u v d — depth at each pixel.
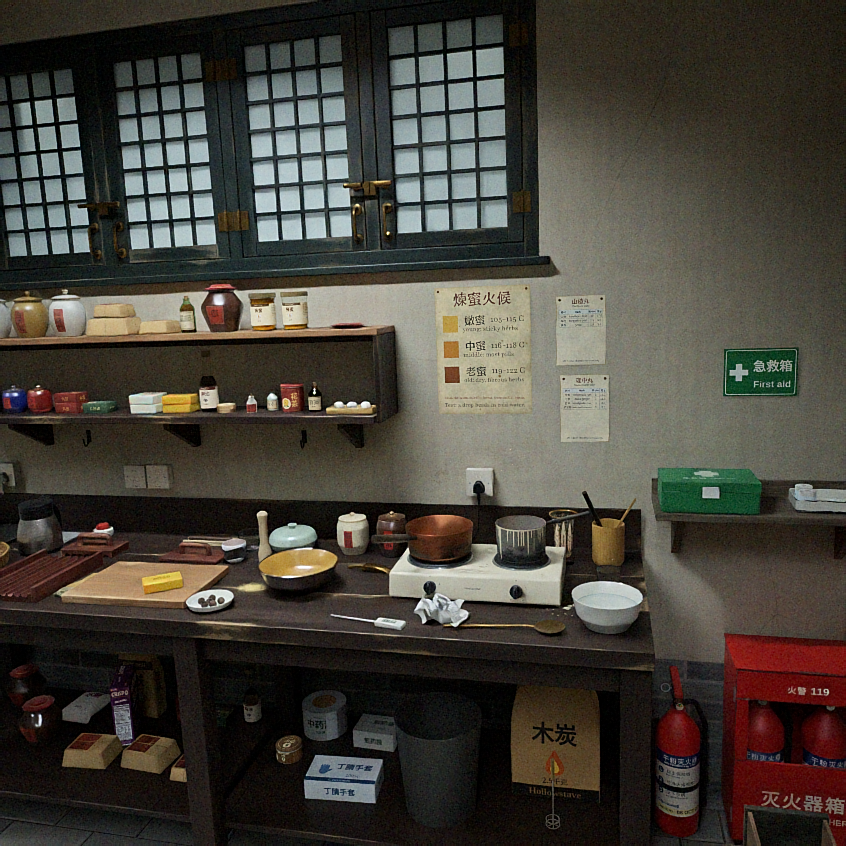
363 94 2.332
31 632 2.159
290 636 1.910
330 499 2.585
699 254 2.184
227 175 2.478
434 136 2.326
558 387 2.342
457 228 2.358
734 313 2.189
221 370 2.596
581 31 2.154
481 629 1.855
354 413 2.314
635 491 2.343
